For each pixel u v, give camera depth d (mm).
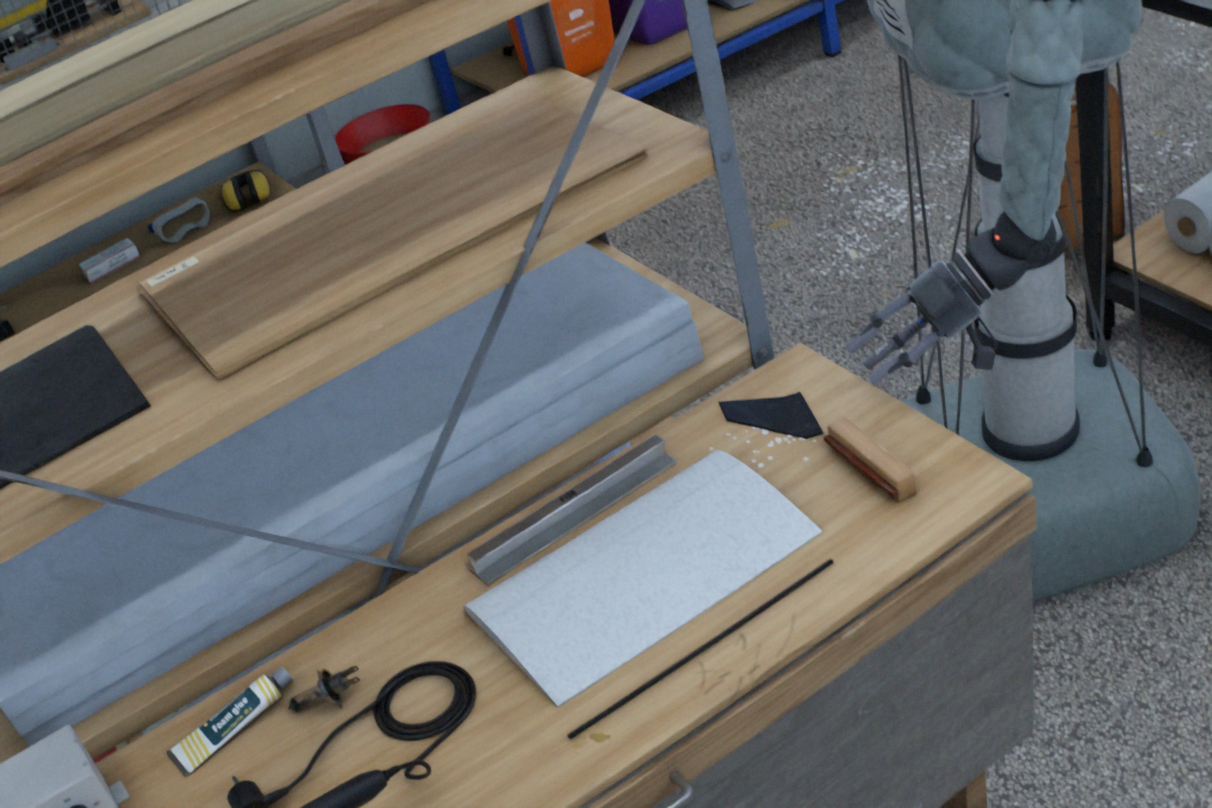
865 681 1610
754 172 3876
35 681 1624
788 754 1586
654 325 1933
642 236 3735
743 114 4162
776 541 1641
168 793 1537
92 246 3974
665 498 1719
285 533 1745
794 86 4239
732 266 3530
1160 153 3526
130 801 1538
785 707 1529
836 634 1544
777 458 1765
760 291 1960
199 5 1756
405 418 1880
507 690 1559
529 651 1574
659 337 1946
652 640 1567
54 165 1449
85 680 1663
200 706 1637
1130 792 2108
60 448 1599
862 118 3993
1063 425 2458
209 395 1627
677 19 4203
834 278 3394
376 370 1986
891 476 1646
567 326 1967
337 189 1945
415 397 1913
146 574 1739
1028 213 1668
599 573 1641
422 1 1605
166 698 1700
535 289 2061
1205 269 2805
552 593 1631
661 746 1459
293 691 1626
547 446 1909
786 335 3256
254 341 1675
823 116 4050
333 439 1879
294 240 1854
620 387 1936
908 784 1756
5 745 1679
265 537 1673
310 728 1574
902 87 2268
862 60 4287
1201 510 2538
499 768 1473
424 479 1782
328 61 1530
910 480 1645
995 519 1623
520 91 2096
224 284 1804
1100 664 2321
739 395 1881
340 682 1577
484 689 1567
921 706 1697
